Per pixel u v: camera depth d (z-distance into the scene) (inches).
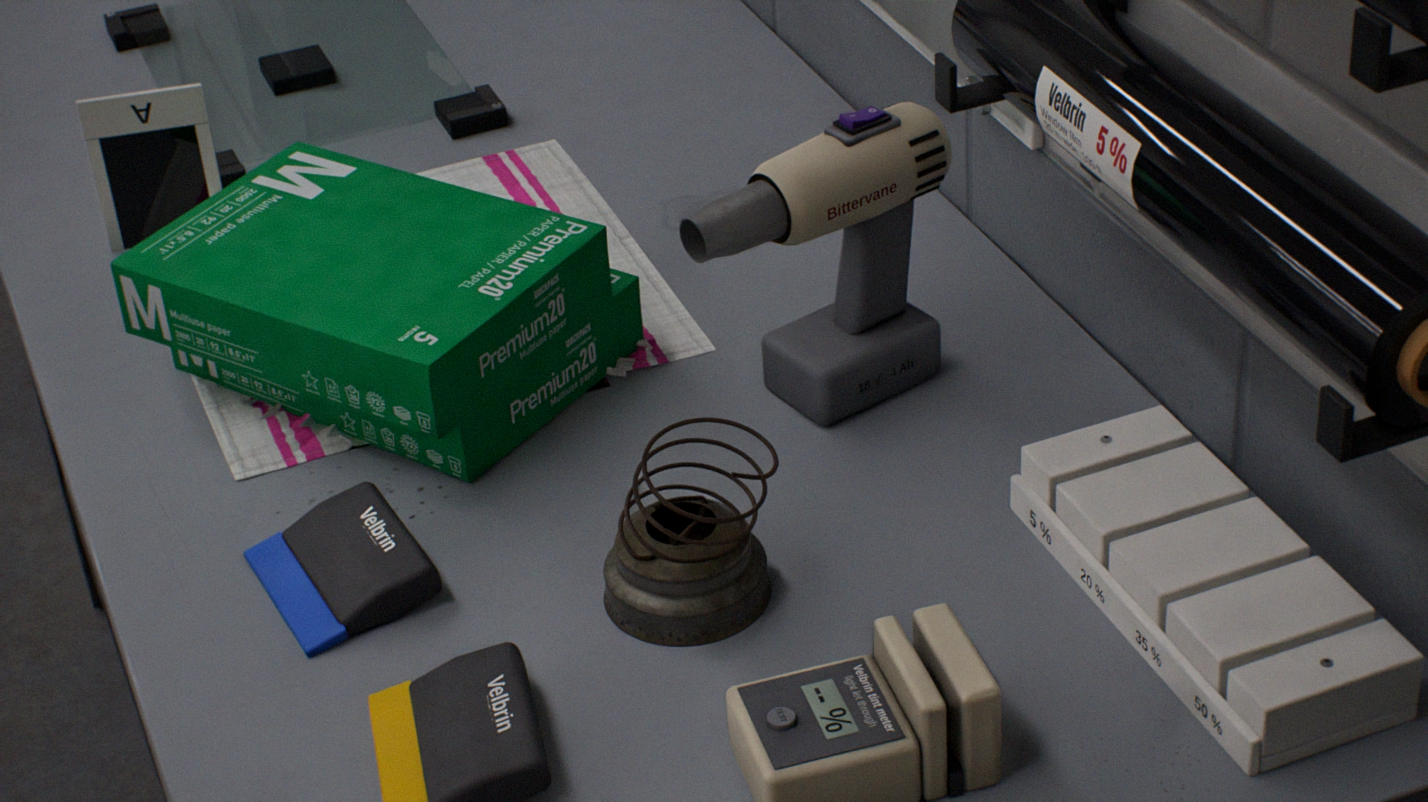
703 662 61.22
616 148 84.41
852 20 84.28
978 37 63.44
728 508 63.27
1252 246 53.25
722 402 70.88
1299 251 52.02
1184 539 60.90
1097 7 61.26
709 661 61.23
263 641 63.08
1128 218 68.77
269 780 58.63
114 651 119.54
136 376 74.17
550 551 65.47
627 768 58.15
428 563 63.22
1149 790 56.36
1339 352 50.74
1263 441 64.85
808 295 75.50
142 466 70.11
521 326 67.87
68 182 85.00
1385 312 49.64
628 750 58.68
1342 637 57.40
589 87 88.47
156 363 74.71
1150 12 64.47
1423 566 59.04
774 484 67.34
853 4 83.81
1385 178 56.18
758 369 72.21
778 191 67.88
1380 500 60.09
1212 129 55.69
